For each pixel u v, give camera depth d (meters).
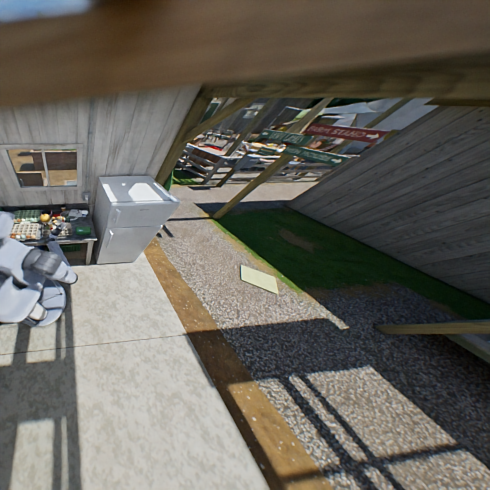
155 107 1.169
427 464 1.013
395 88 0.466
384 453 1.043
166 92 1.100
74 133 1.271
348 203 2.685
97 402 1.199
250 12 0.133
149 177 1.620
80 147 1.355
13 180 1.574
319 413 1.173
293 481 0.962
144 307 1.749
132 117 1.211
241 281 2.019
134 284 1.964
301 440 1.079
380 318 1.694
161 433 1.092
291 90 0.675
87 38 0.138
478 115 1.807
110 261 2.118
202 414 1.160
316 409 1.188
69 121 1.197
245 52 0.153
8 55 0.142
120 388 1.258
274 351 1.460
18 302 0.735
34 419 1.132
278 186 4.273
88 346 1.468
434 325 1.353
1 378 1.295
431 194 2.068
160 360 1.396
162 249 2.432
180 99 1.141
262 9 0.133
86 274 2.067
